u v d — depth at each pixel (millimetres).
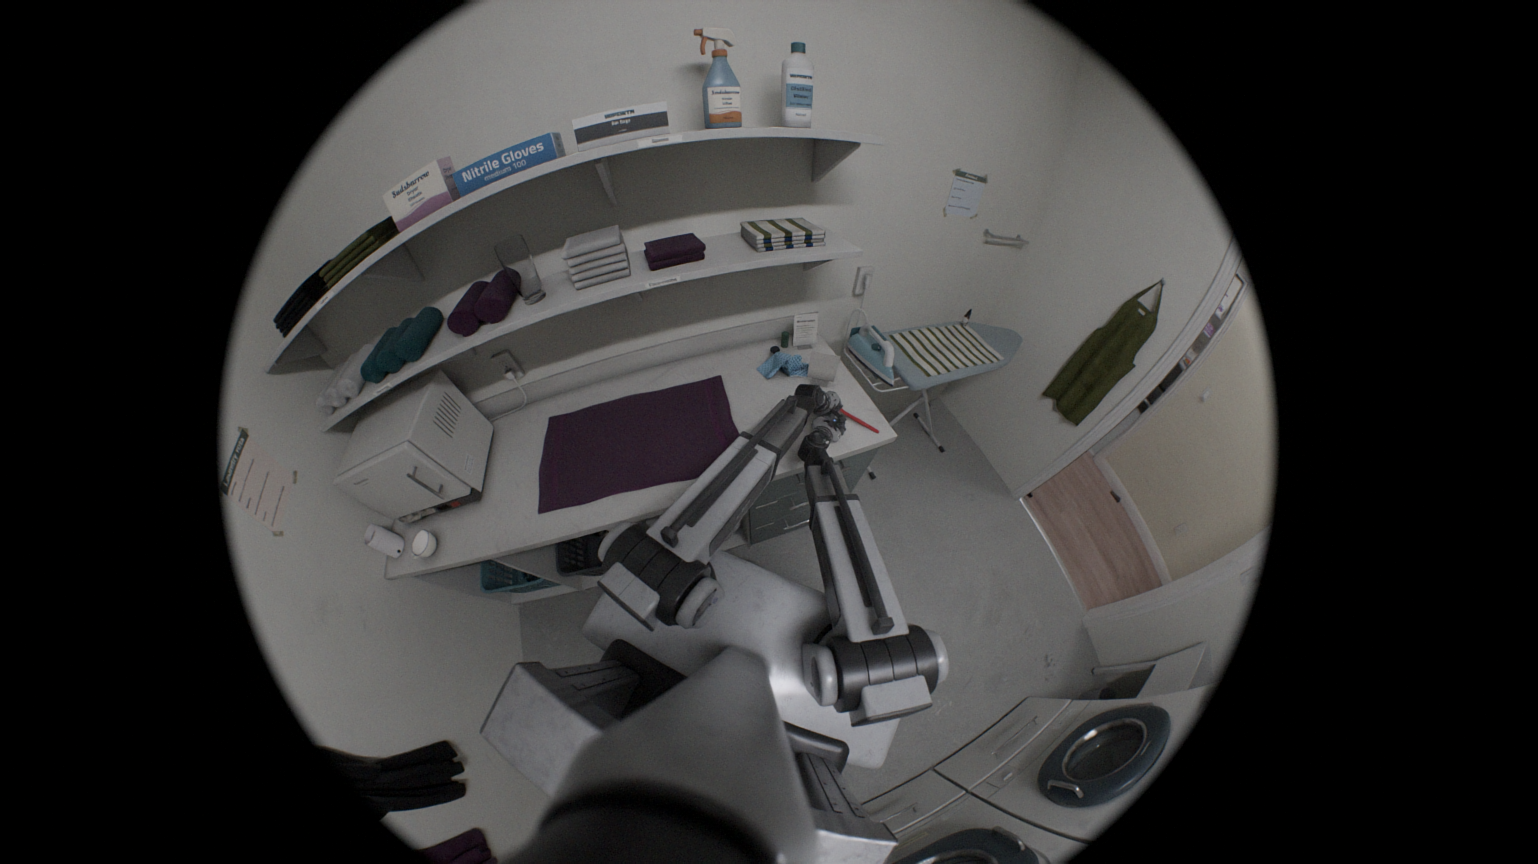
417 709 515
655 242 728
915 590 1448
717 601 472
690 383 1097
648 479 875
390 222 358
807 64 392
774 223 775
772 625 483
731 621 488
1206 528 738
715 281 980
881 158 732
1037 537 1534
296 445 376
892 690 277
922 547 1582
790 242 744
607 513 821
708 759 69
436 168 318
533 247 680
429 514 805
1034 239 1067
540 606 1429
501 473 902
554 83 358
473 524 792
